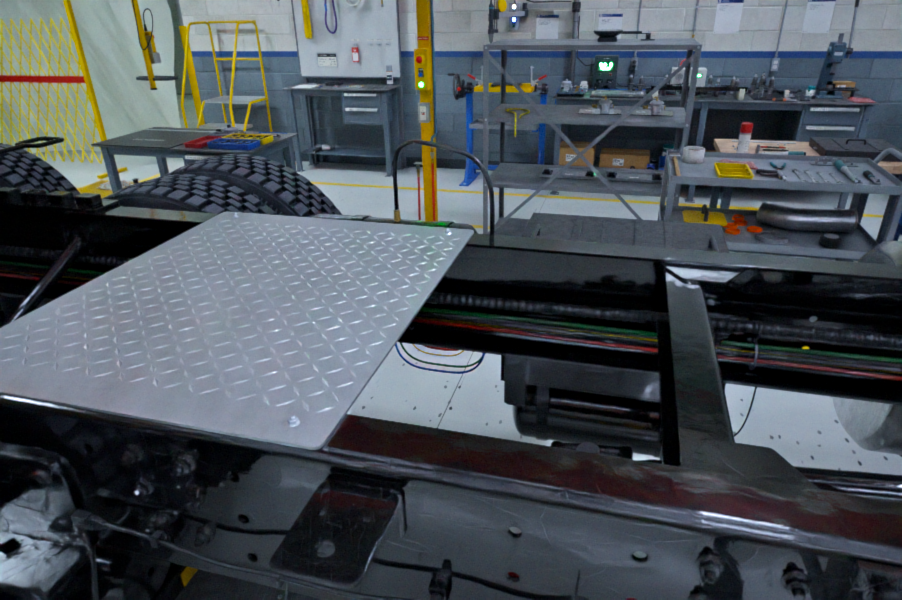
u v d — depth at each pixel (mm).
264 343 1047
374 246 1449
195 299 1208
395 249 1429
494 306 1545
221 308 1170
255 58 6871
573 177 4304
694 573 714
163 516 940
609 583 757
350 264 1353
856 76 5510
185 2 6899
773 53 5604
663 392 1176
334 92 6411
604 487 732
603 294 1519
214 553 954
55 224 1907
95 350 1036
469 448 800
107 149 4073
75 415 900
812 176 3165
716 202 4400
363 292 1222
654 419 1797
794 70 5617
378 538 714
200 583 2021
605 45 3694
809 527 671
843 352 1421
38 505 1008
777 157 3517
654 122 3806
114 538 1012
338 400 893
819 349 1433
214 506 903
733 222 3576
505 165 4694
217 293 1231
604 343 1508
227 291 1239
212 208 2039
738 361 1444
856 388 1404
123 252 1882
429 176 3800
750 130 3709
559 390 1880
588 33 5941
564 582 777
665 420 1099
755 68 5693
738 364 1500
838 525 673
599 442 1871
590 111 4163
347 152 6833
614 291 1508
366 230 1551
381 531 723
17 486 1000
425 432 832
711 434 839
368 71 6612
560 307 1499
